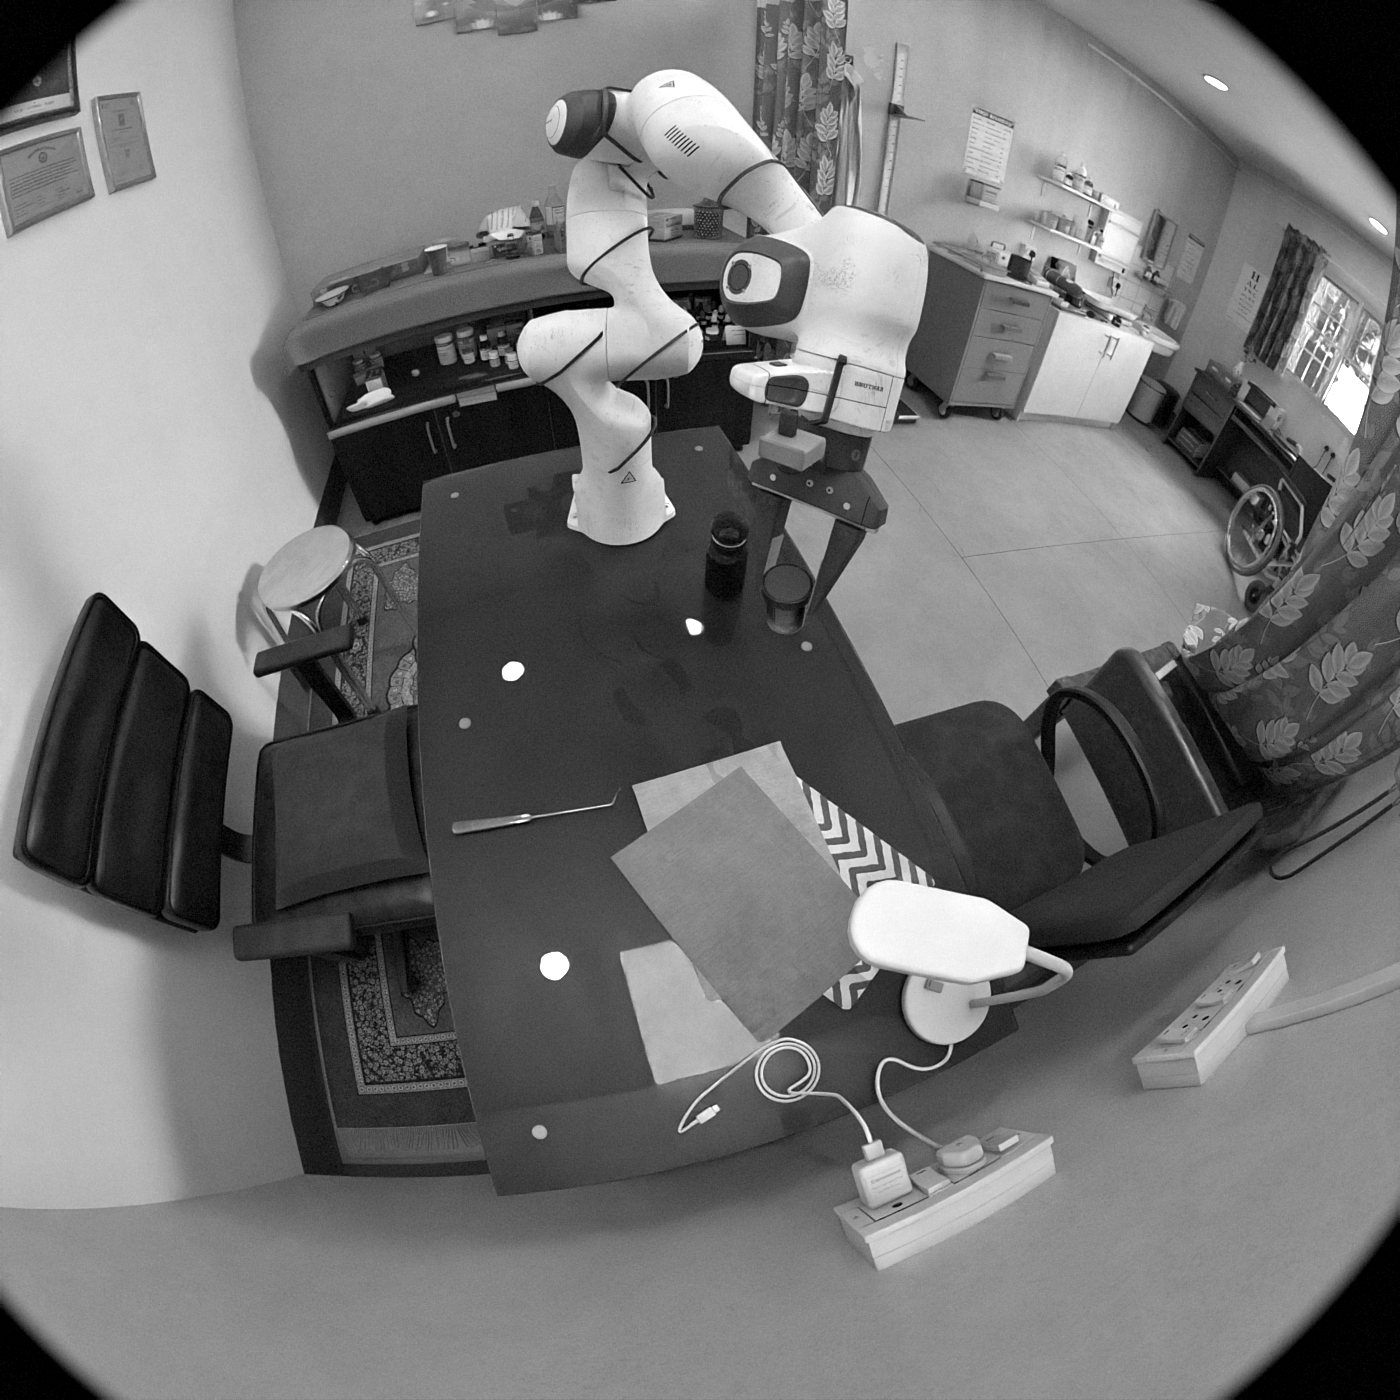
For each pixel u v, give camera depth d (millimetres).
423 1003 1211
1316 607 520
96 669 585
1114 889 553
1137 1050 412
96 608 608
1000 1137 335
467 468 2035
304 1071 1015
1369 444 278
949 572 1974
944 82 1199
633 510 892
